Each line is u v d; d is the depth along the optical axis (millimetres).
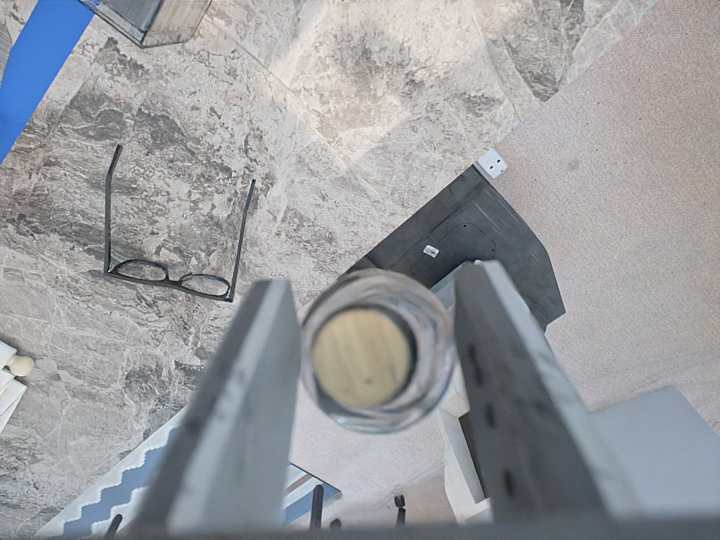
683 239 1360
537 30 395
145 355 593
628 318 1512
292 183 469
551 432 50
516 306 74
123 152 455
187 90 424
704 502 1345
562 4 384
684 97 1154
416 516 2113
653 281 1437
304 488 2007
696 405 1717
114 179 469
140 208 486
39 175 468
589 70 1124
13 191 478
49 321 566
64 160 460
